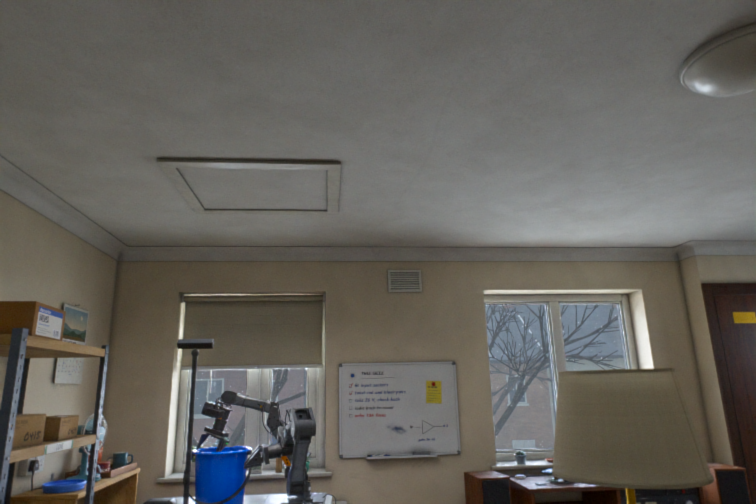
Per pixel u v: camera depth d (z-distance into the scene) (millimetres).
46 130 1943
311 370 3670
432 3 1342
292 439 2176
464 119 1930
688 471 1080
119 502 3042
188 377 3583
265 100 1774
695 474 1085
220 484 2326
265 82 1670
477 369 3579
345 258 3685
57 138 2005
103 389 2394
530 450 3666
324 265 3666
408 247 3662
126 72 1602
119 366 3378
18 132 1953
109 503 3037
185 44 1479
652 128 2031
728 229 3418
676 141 2146
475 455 3436
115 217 2920
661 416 1117
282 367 3562
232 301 3656
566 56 1572
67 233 2859
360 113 1871
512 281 3760
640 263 3884
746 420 3444
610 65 1621
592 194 2728
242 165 2244
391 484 3346
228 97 1751
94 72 1599
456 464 3412
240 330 3607
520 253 3795
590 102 1832
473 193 2676
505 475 3107
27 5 1318
